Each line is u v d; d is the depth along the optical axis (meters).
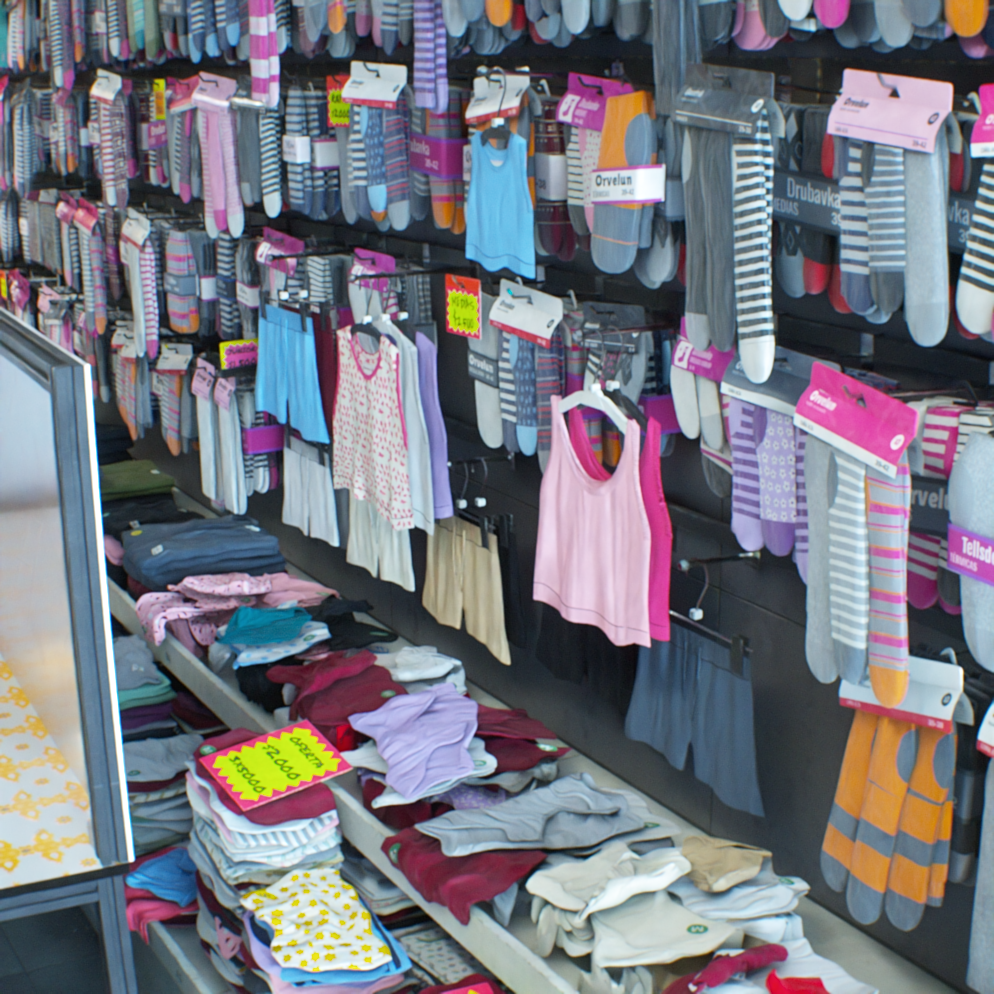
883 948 2.250
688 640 2.346
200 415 3.825
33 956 3.369
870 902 1.979
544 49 2.692
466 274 3.046
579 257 2.698
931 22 1.692
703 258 1.961
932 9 1.684
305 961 2.310
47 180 5.526
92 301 4.345
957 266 1.810
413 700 2.799
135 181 4.741
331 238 3.462
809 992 1.846
